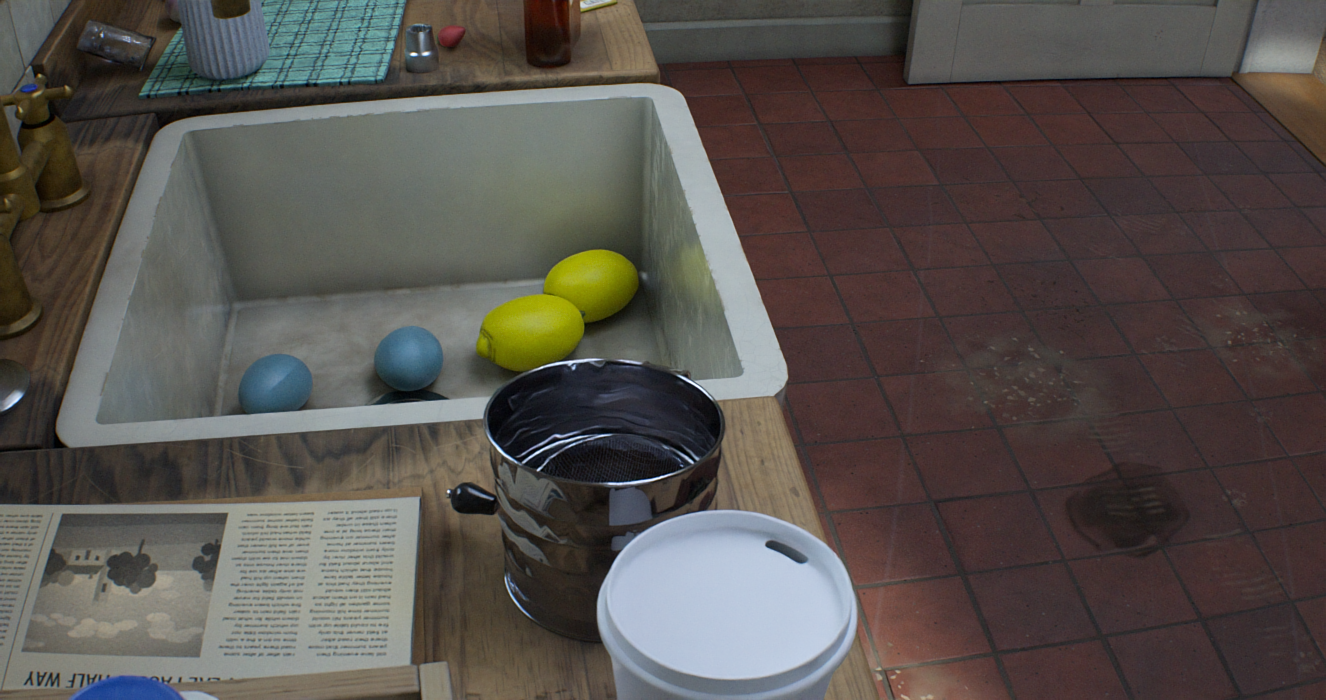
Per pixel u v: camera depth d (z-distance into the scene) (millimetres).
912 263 2396
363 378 1139
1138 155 2764
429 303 1231
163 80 1132
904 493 1905
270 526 667
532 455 650
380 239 1199
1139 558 1792
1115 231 2502
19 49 1001
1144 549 1807
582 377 634
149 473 719
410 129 1118
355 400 1115
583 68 1147
